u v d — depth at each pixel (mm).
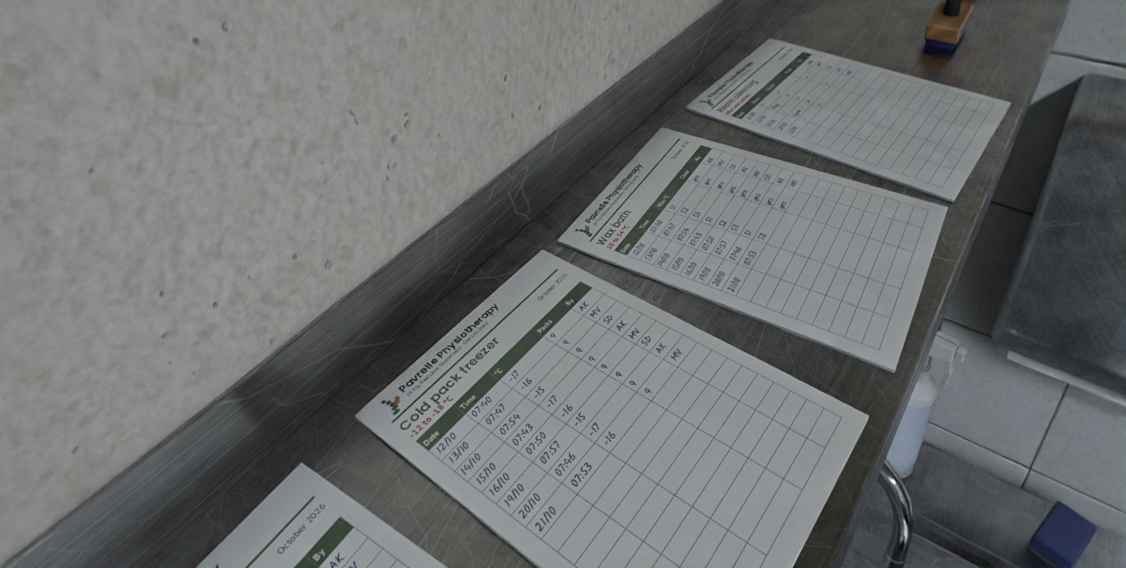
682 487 314
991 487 1222
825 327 380
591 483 317
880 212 452
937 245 429
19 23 218
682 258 428
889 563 887
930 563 1169
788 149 516
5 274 233
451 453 333
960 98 554
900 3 703
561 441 335
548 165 466
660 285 415
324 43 307
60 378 256
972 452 1295
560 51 448
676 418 341
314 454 339
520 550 296
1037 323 987
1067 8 709
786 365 365
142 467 288
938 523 1179
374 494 321
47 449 260
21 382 246
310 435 348
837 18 684
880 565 1236
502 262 437
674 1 550
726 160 504
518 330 390
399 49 342
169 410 296
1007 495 1210
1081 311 944
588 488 316
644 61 534
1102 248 894
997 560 1123
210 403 308
